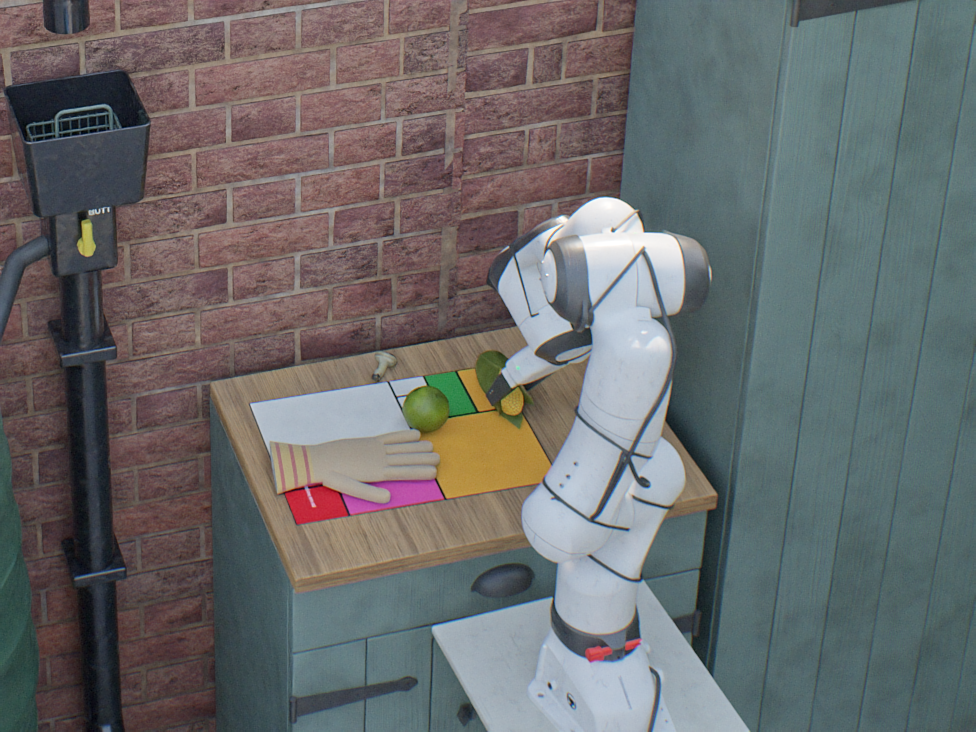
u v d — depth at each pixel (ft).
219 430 11.743
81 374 11.347
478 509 10.888
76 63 10.860
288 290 11.829
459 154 11.707
